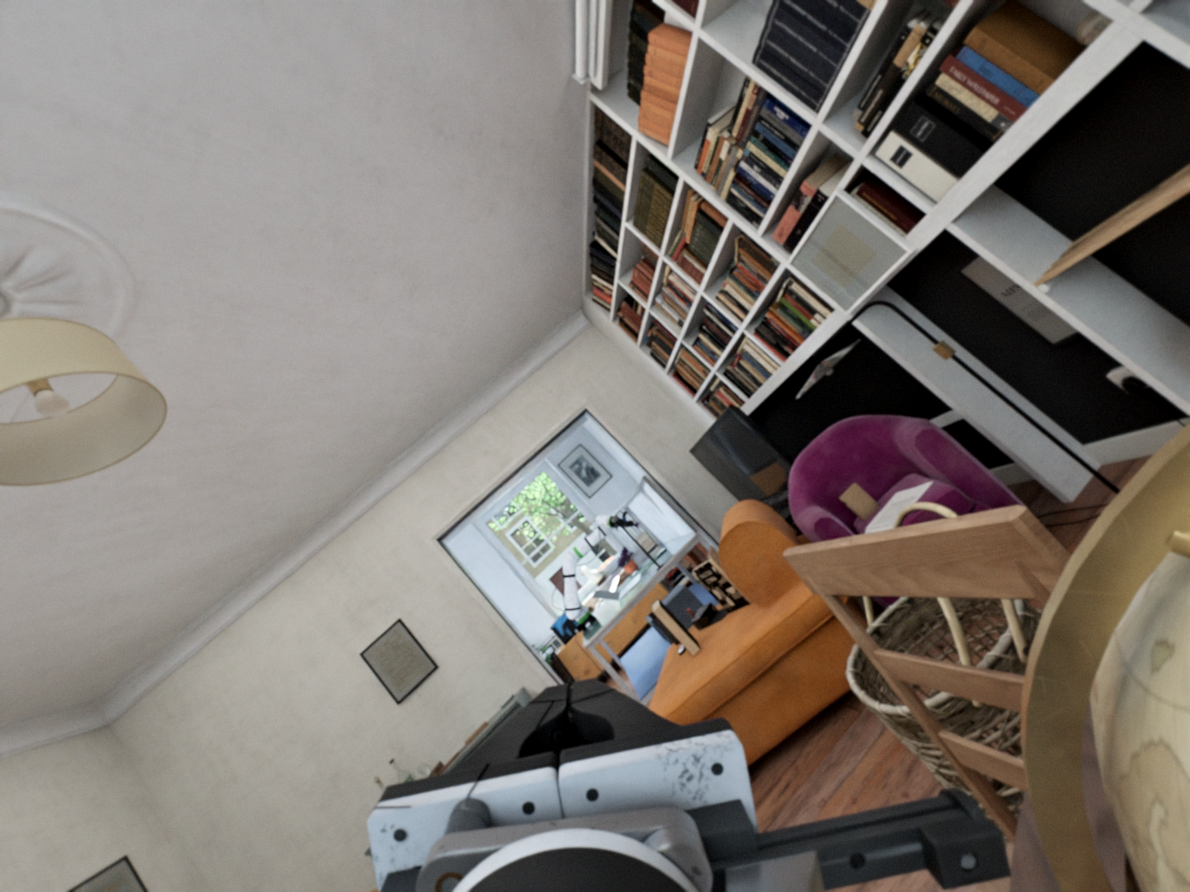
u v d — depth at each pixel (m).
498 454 4.077
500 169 2.399
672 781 0.113
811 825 0.110
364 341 2.617
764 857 0.104
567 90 2.332
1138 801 0.159
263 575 3.705
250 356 2.157
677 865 0.091
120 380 1.477
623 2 2.146
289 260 1.946
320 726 3.513
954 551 0.462
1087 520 1.768
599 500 6.926
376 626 3.699
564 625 5.957
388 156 1.919
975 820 0.104
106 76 1.219
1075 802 0.181
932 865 0.102
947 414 2.361
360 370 2.775
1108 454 1.905
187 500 2.553
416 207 2.202
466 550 6.699
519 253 3.042
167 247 1.598
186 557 2.912
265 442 2.651
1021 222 1.564
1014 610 0.943
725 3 1.752
